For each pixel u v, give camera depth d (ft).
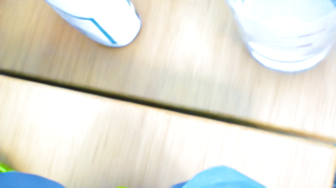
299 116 1.517
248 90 1.581
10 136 1.309
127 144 1.218
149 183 1.178
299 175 1.094
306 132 1.504
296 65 1.442
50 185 0.197
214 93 1.608
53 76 1.777
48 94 1.312
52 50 1.808
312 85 1.532
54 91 1.311
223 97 1.596
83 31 1.676
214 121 1.186
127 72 1.706
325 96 1.512
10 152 1.296
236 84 1.597
